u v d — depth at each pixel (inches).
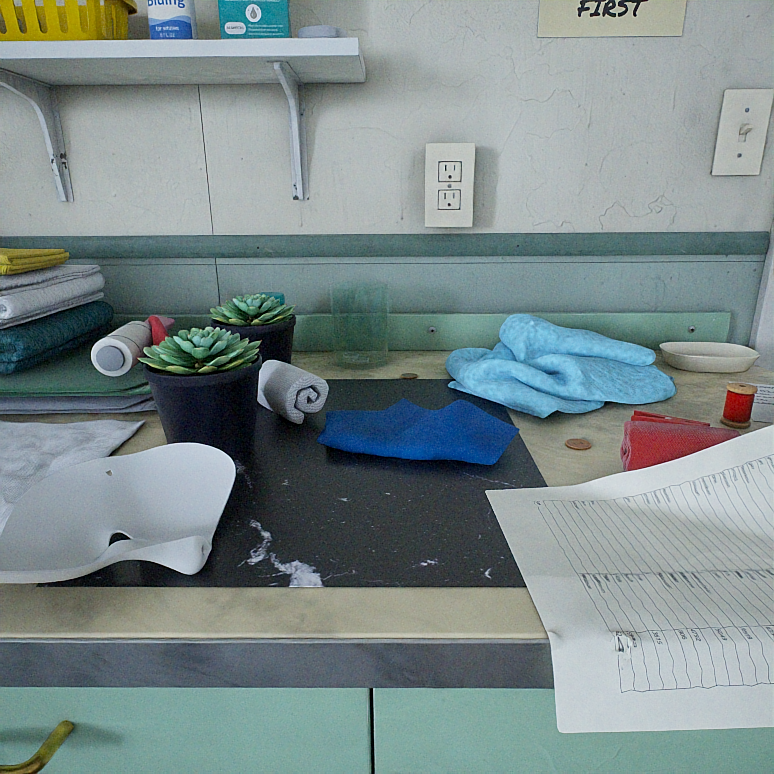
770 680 12.04
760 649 12.23
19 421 24.97
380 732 15.01
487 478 19.46
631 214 34.10
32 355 26.28
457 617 13.06
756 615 12.98
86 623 12.95
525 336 28.67
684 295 35.57
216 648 12.49
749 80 31.81
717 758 15.18
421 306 35.94
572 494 18.36
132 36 31.43
